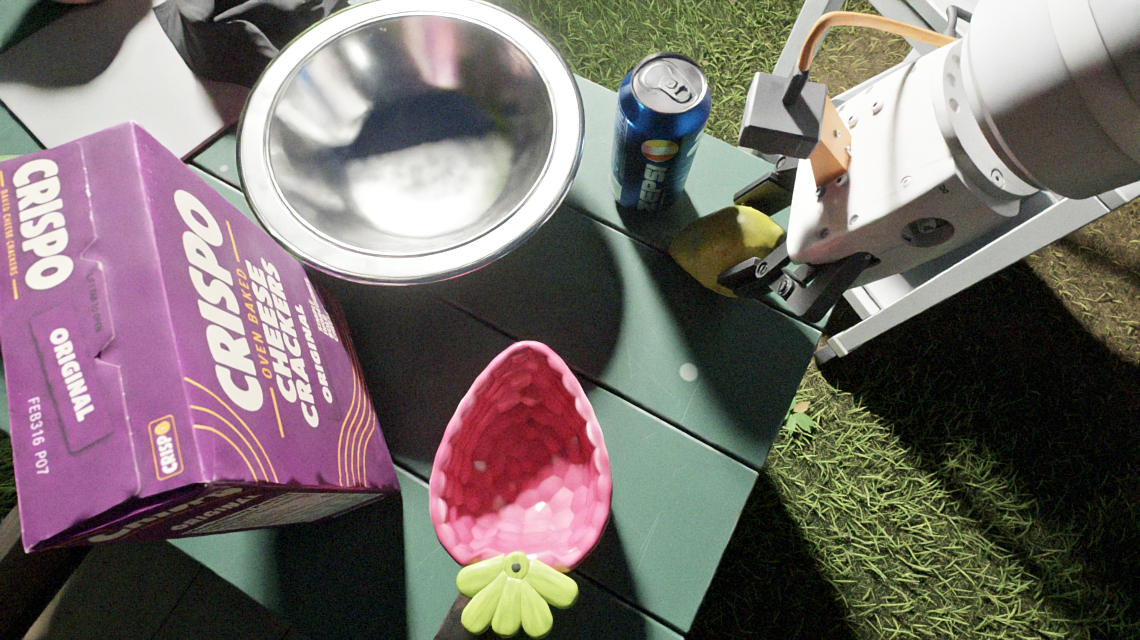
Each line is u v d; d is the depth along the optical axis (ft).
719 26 3.934
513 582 1.027
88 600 2.759
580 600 1.193
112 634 2.714
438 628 1.176
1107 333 3.319
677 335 1.375
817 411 3.168
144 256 0.670
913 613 2.855
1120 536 2.973
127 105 1.554
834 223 0.901
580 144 1.273
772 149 0.873
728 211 1.232
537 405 1.255
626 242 1.451
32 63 1.596
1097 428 3.147
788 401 1.326
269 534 1.230
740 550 2.942
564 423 1.244
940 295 2.188
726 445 1.294
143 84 1.576
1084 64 0.569
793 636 2.820
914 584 2.897
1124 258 3.468
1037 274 3.432
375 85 1.460
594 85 1.601
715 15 4.038
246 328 0.808
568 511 1.177
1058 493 3.039
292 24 1.571
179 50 1.597
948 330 3.319
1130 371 3.249
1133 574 2.917
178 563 2.812
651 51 3.844
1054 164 0.646
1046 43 0.596
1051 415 3.168
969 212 0.763
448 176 1.467
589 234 1.457
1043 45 0.598
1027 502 3.024
